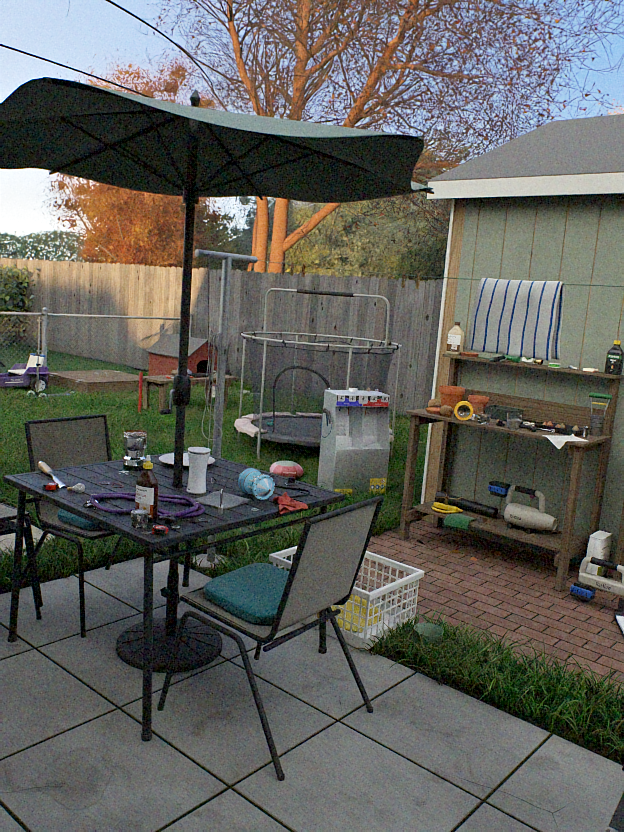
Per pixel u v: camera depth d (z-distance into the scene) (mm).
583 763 2573
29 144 2884
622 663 3342
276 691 2885
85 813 2151
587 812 2321
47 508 3492
